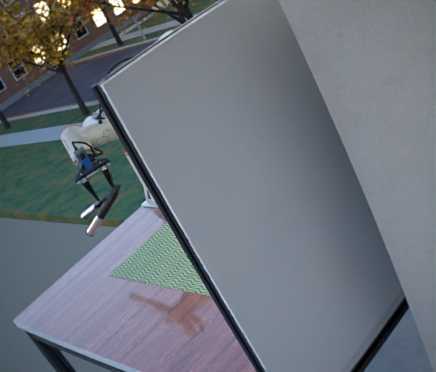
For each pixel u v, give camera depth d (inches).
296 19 43.31
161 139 42.43
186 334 69.07
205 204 44.81
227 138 46.05
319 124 52.29
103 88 39.70
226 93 45.97
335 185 53.59
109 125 90.79
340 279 54.16
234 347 63.77
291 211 50.24
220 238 45.68
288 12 43.35
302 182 51.01
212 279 45.32
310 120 51.60
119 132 41.56
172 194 43.02
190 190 43.98
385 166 46.30
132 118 40.98
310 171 51.61
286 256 49.92
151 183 43.14
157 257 86.51
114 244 95.67
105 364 74.94
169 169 42.86
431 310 52.15
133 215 101.57
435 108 40.75
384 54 40.73
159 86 42.28
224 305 46.53
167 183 42.76
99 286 86.59
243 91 47.00
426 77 39.79
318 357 52.55
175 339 69.11
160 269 83.43
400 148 44.49
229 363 61.96
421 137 42.81
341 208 54.12
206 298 73.41
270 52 48.75
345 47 42.28
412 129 42.90
